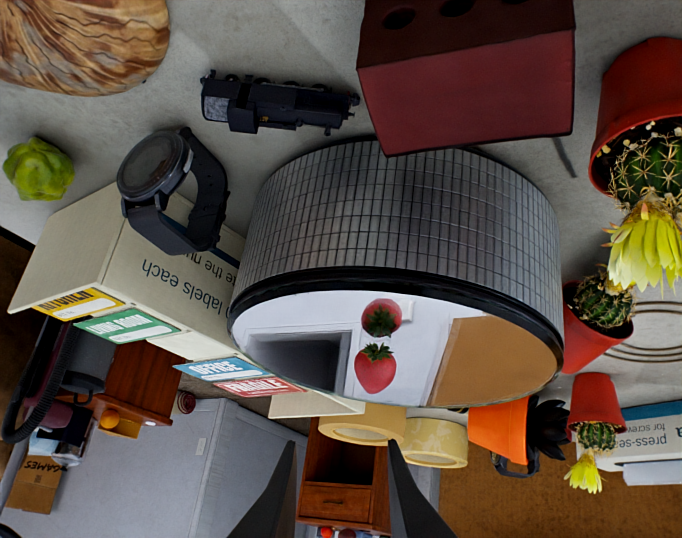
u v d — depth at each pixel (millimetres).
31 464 4267
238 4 252
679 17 228
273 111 280
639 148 225
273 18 256
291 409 565
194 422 4059
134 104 320
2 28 261
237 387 575
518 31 190
